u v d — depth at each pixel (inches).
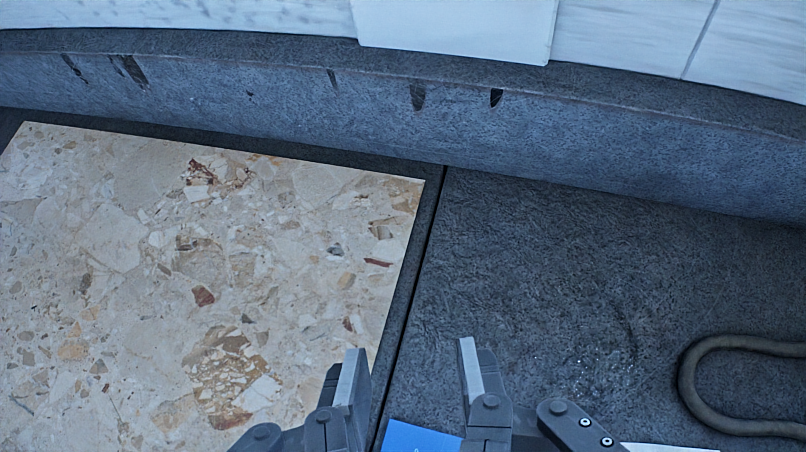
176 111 15.33
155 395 11.84
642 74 10.57
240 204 14.32
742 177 10.92
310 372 11.73
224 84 13.34
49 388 12.19
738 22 8.66
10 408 12.00
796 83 9.36
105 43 13.57
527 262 12.51
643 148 11.15
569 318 11.69
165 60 12.97
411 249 13.06
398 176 14.13
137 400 11.82
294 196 14.22
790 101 9.83
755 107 9.81
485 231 13.06
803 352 10.14
